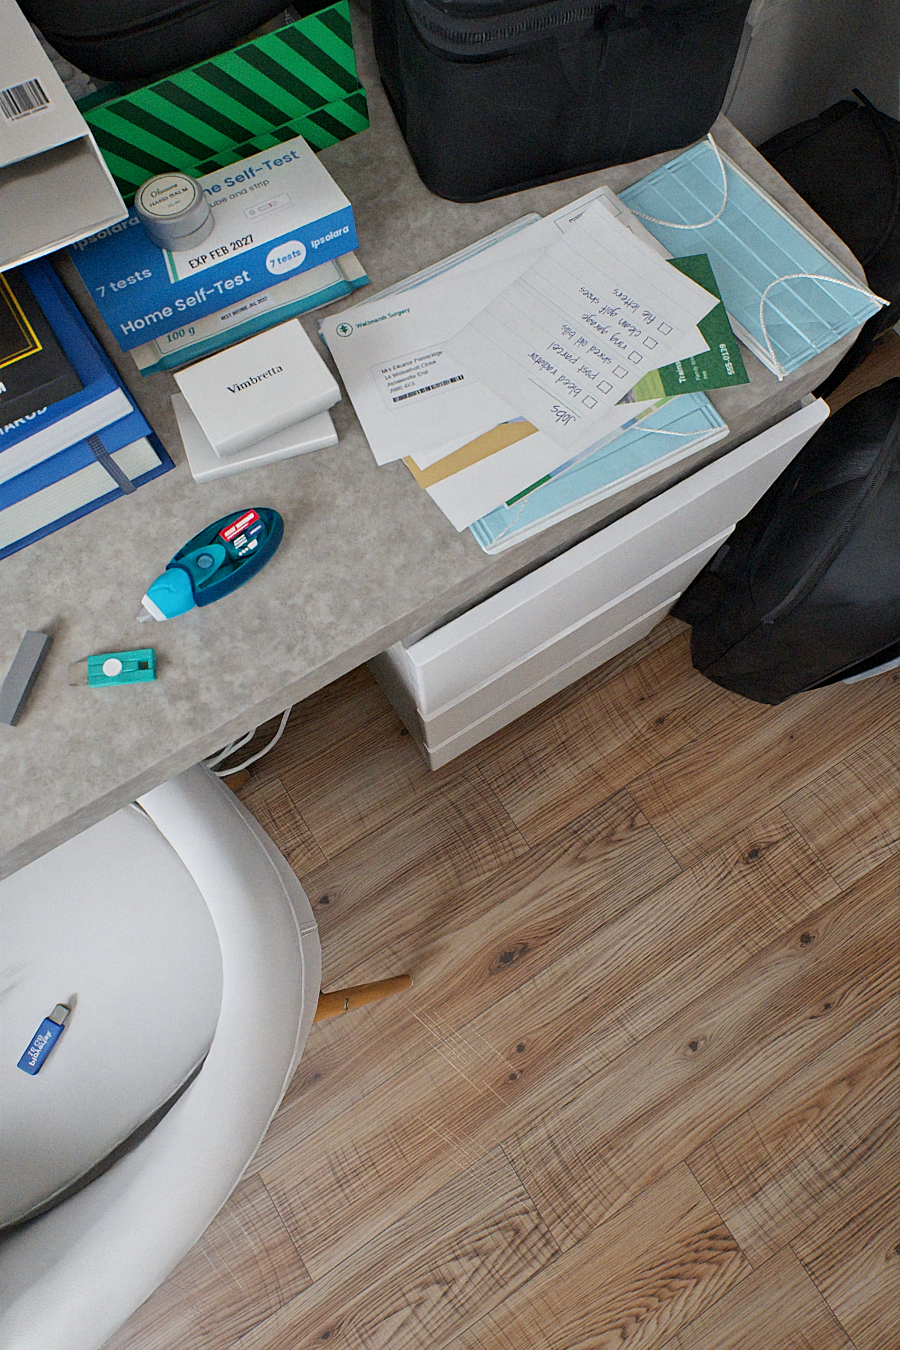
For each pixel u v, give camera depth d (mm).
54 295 410
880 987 1087
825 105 1289
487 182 494
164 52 421
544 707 1193
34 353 384
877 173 1066
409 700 791
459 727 885
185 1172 437
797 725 1188
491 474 447
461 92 439
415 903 1113
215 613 430
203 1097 457
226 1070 462
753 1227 1008
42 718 414
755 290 489
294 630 428
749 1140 1034
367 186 512
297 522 446
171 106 447
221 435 420
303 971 528
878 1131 1039
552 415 451
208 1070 468
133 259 445
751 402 469
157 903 658
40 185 411
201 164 482
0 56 376
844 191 1057
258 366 432
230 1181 449
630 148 504
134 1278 420
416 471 447
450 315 470
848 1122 1041
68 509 440
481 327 467
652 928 1106
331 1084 1049
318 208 455
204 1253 996
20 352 384
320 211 454
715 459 617
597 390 456
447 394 455
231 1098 454
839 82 1249
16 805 401
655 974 1089
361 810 1148
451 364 461
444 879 1122
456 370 460
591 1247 1000
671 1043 1066
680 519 618
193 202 431
